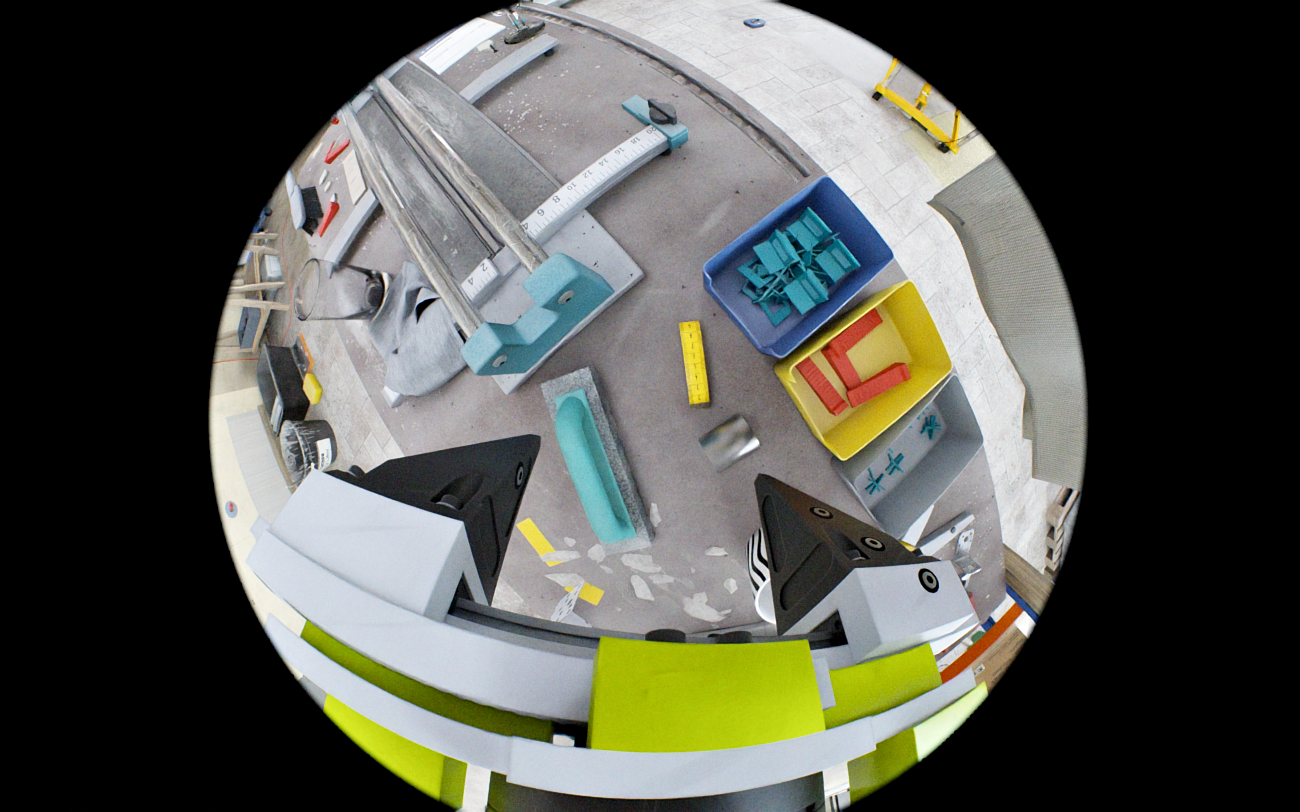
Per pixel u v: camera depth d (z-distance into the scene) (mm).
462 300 244
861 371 327
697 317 342
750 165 303
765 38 800
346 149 335
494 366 254
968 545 345
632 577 404
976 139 713
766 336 334
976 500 335
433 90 274
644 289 343
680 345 349
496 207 226
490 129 287
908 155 857
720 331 342
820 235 265
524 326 278
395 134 293
